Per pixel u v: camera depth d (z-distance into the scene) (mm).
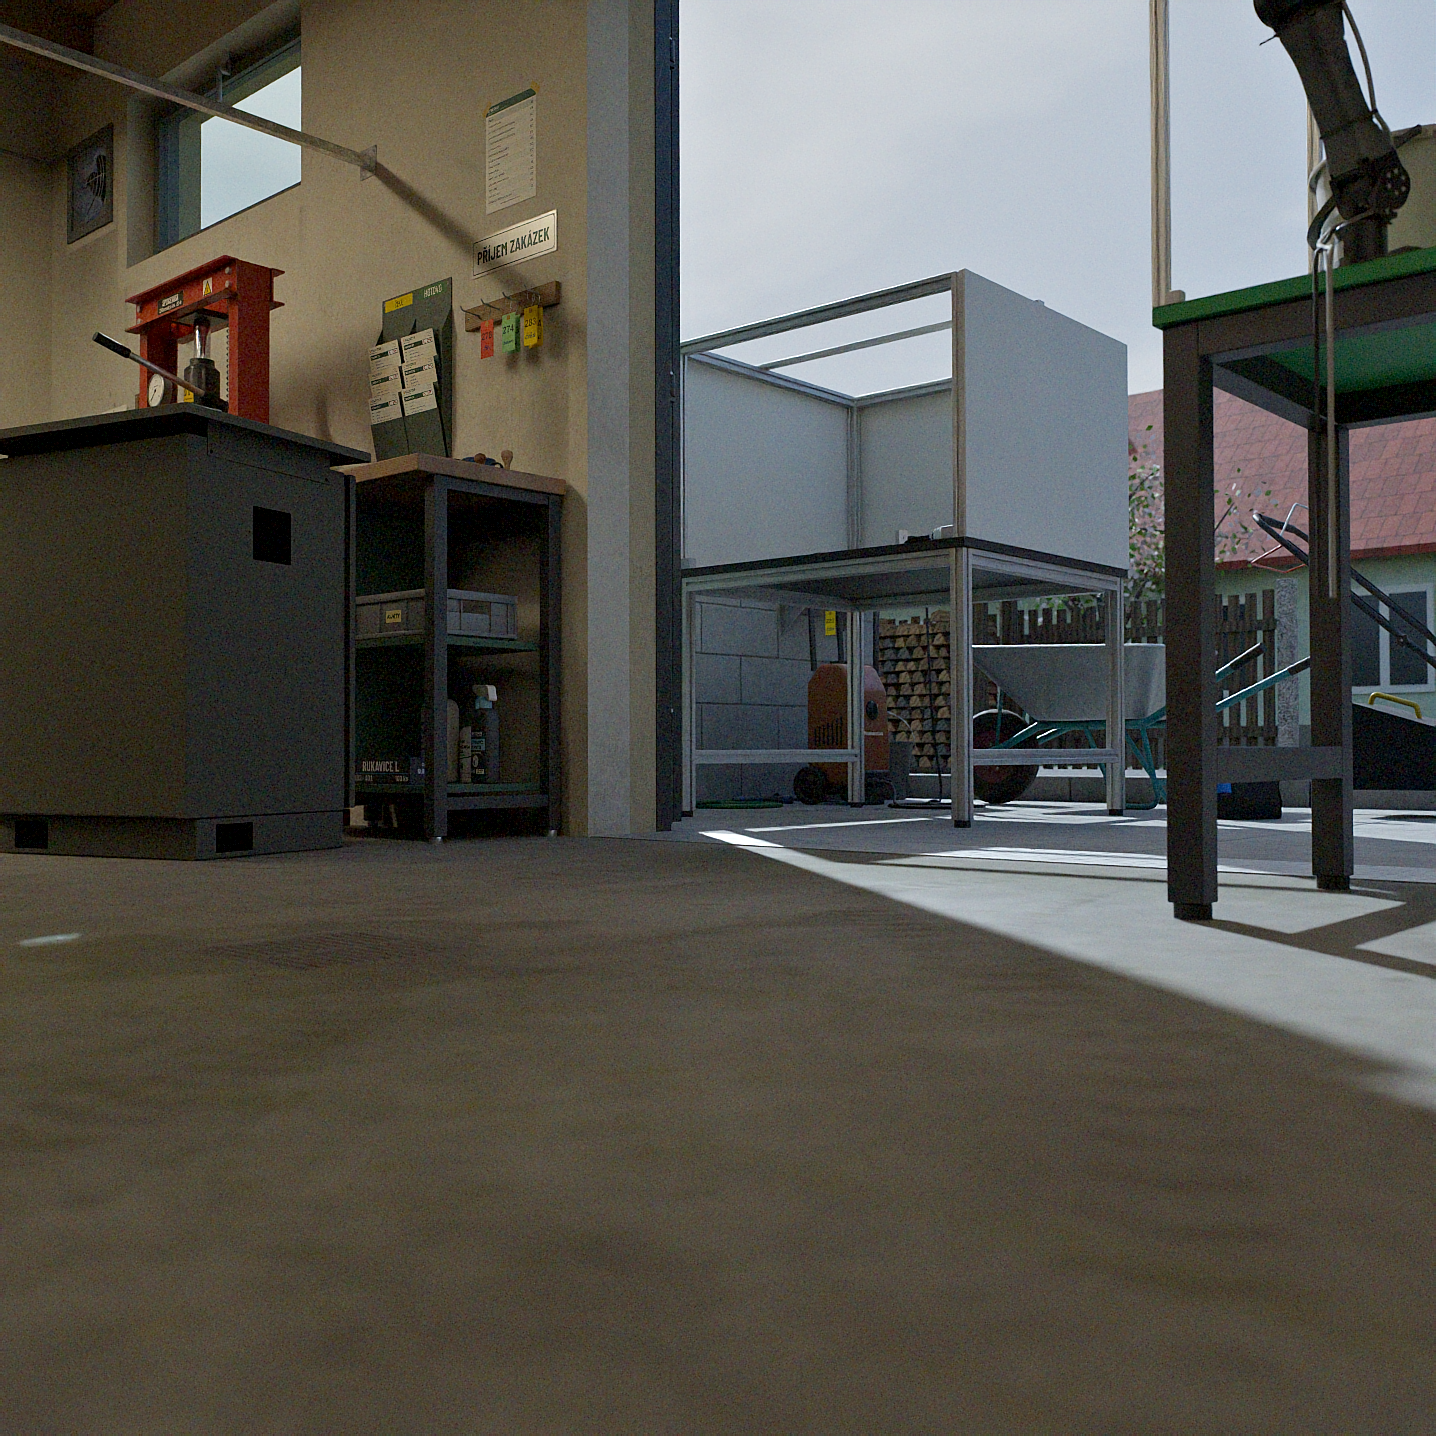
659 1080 966
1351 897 2140
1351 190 1787
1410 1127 835
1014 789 5819
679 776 4089
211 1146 807
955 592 4105
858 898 2147
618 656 3768
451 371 4076
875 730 5838
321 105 4542
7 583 3127
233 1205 702
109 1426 472
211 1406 487
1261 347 1820
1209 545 1881
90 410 5607
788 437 5315
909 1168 761
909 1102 903
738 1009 1230
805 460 5391
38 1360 524
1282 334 1790
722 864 2779
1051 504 4446
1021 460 4310
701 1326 553
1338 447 2258
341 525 3310
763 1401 489
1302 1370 512
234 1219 681
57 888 2342
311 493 3222
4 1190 727
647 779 3842
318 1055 1048
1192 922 1837
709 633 5974
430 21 4165
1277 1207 694
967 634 4108
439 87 4133
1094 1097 915
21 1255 633
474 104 4024
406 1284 597
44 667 3072
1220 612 9572
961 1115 871
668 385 3919
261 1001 1276
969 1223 668
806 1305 574
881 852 3070
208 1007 1240
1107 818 4611
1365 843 3359
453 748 3811
